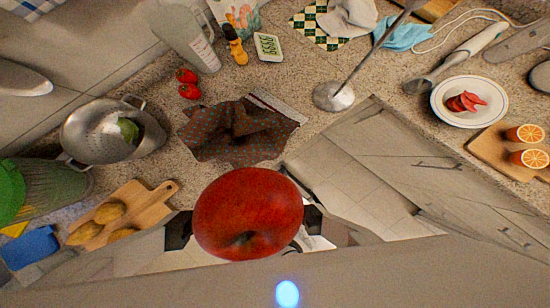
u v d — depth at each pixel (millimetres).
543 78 375
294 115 416
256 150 342
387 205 1235
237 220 51
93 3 261
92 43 302
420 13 417
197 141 382
